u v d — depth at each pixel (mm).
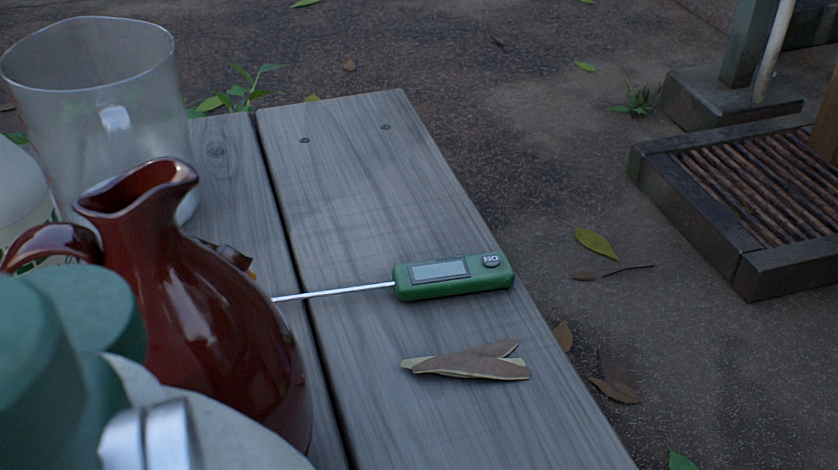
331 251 580
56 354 129
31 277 220
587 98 2252
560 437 447
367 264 568
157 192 281
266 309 339
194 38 2586
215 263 322
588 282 1626
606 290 1606
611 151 2027
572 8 2773
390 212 618
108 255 296
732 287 1612
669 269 1657
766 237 1624
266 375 328
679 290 1605
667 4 2795
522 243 1728
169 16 2729
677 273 1647
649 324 1528
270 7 2792
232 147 695
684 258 1686
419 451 440
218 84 2329
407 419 457
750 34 1938
